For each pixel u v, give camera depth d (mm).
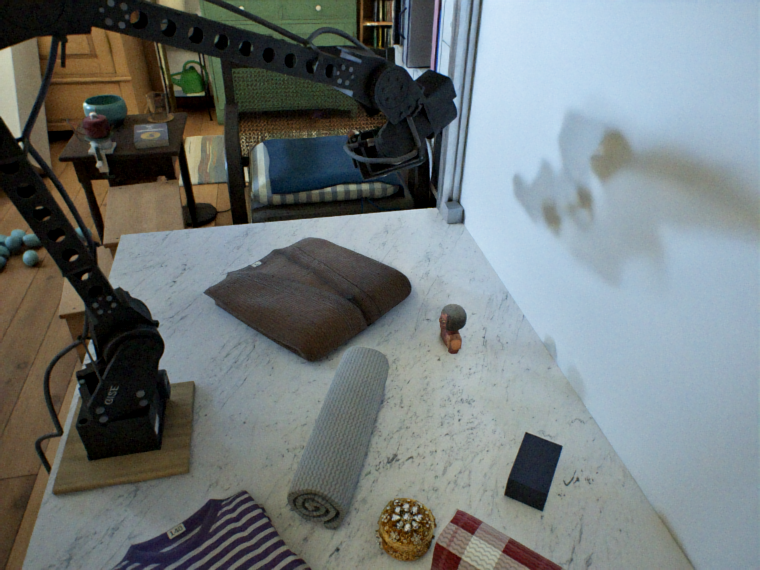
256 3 3409
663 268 647
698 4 556
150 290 1060
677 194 612
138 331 678
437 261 1161
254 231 1242
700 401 612
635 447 737
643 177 663
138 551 650
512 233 1037
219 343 946
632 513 708
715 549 615
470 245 1215
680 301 626
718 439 593
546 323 944
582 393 854
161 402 800
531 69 900
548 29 836
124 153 2017
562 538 679
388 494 722
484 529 615
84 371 730
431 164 2170
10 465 1613
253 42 602
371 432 802
